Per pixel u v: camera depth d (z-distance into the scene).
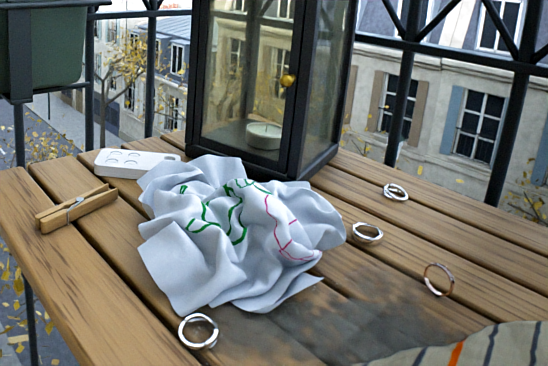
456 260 0.276
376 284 0.258
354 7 0.410
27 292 0.664
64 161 0.423
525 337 0.202
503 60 0.382
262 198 0.257
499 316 0.224
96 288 0.255
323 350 0.210
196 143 0.429
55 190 0.368
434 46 0.439
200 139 0.425
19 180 0.383
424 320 0.226
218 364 0.204
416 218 0.330
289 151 0.367
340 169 0.421
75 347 0.216
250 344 0.216
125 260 0.282
